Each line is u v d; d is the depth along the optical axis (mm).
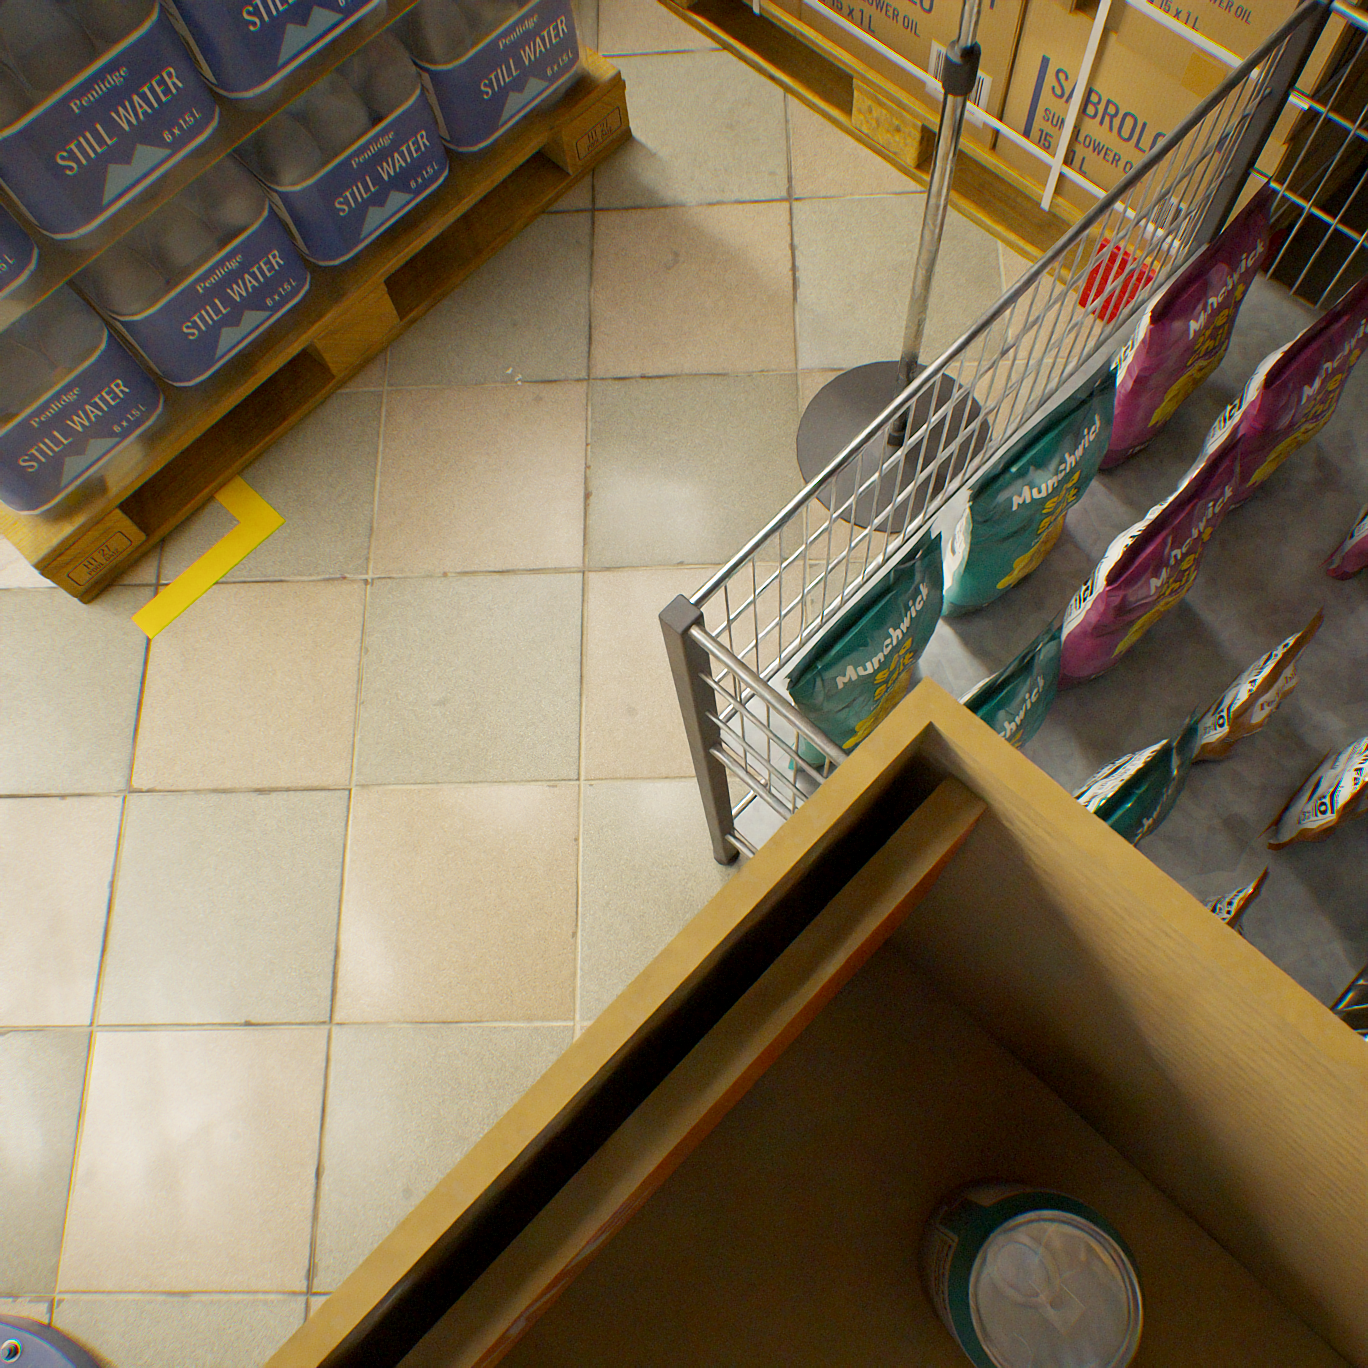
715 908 274
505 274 2030
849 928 291
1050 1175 510
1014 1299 394
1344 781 995
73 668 1851
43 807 1783
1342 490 1205
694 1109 280
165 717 1816
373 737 1785
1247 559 1189
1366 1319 406
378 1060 1638
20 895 1742
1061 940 341
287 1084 1635
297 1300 1549
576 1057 266
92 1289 1569
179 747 1799
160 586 1887
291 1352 251
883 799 325
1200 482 954
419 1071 1630
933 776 316
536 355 1976
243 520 1913
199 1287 1562
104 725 1818
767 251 2012
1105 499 1219
